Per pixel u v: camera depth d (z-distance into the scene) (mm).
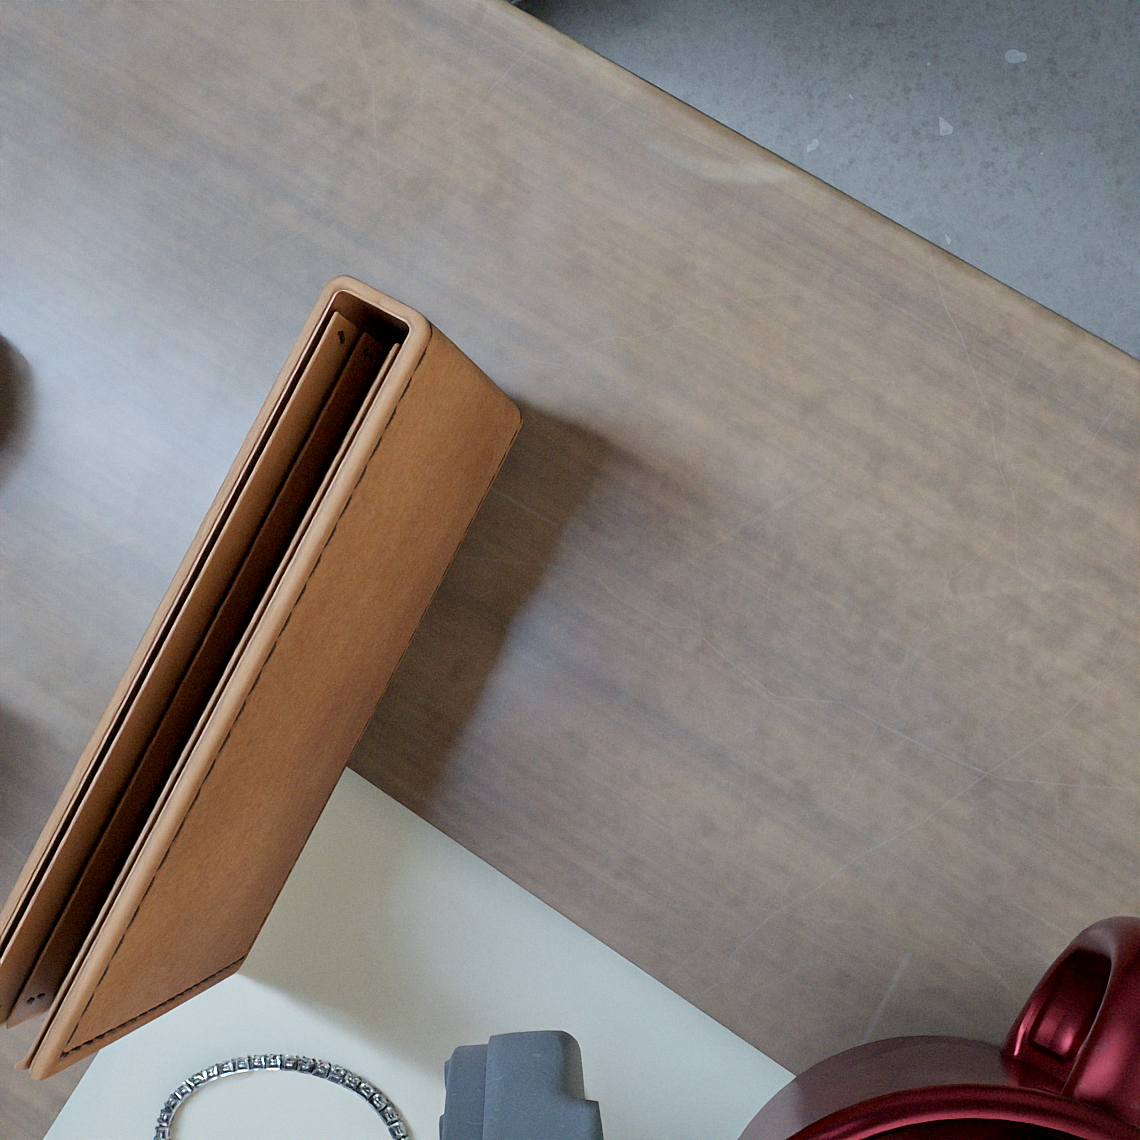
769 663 333
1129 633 326
